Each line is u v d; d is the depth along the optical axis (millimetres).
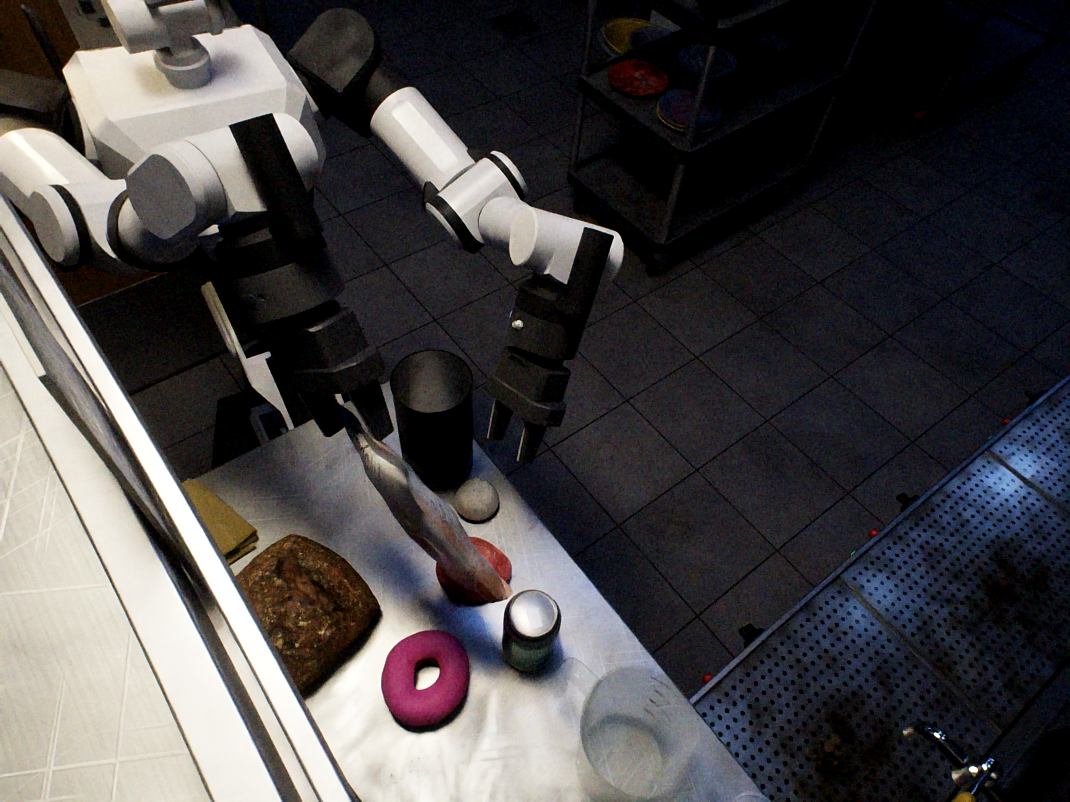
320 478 1052
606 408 2232
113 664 202
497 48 3389
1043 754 1100
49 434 207
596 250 791
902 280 2673
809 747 1275
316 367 673
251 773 162
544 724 883
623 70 2371
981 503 1592
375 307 2402
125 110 926
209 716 168
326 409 746
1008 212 2945
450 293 2466
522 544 1015
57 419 210
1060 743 1104
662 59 2448
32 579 214
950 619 1432
